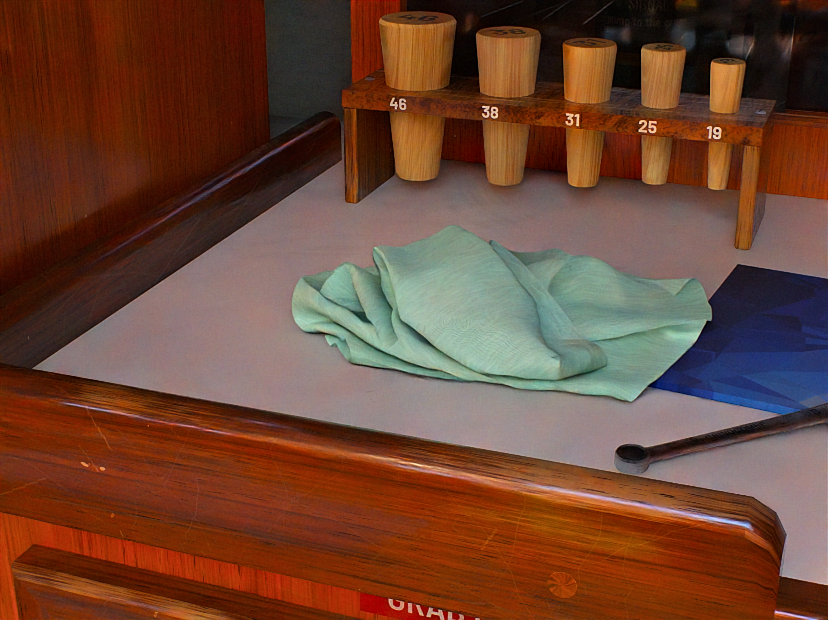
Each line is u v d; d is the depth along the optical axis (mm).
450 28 773
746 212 722
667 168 760
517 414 552
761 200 753
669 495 431
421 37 764
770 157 814
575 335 595
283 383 579
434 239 639
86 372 589
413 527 465
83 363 598
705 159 829
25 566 547
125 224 677
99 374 587
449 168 876
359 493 468
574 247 737
